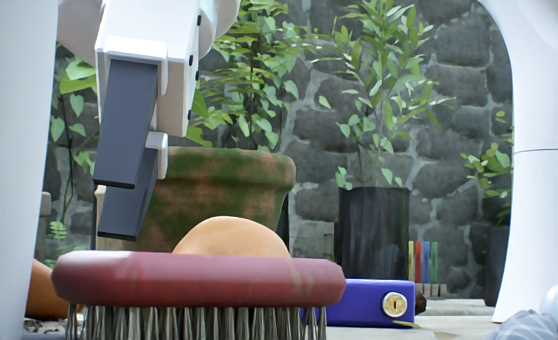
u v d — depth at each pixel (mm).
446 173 5578
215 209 833
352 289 941
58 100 4526
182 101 725
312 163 5158
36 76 517
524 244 1082
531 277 1068
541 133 1080
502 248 2501
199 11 733
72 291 538
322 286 593
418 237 5490
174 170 824
